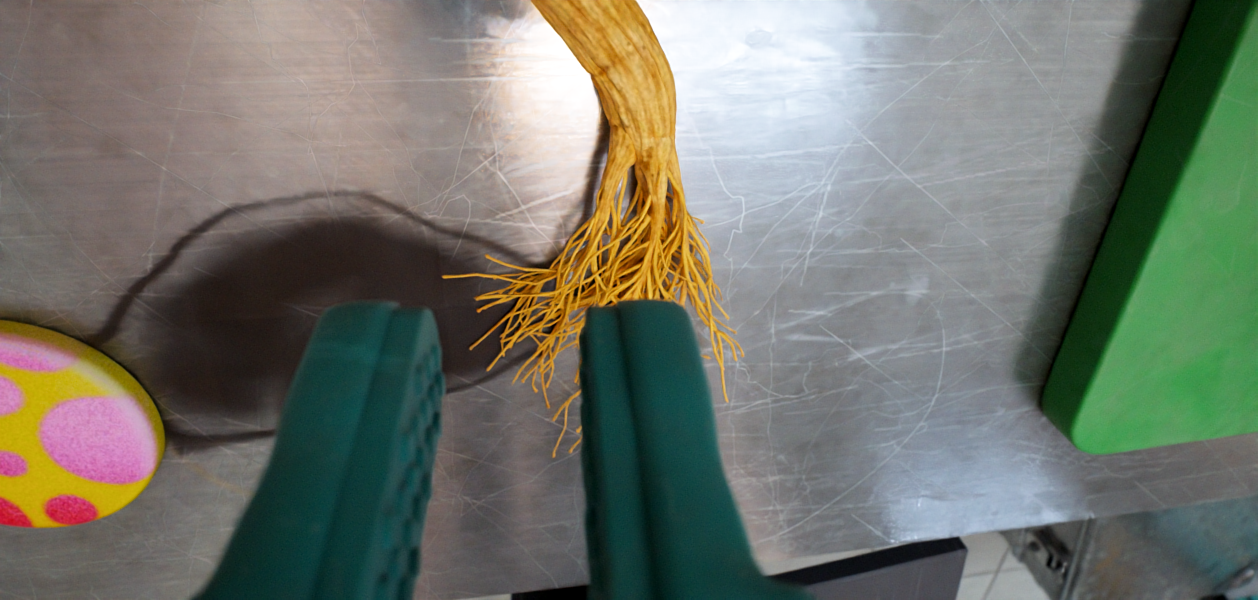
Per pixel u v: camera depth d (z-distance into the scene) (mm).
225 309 186
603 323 72
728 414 235
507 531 247
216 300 184
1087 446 246
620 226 180
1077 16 182
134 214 170
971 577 1858
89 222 169
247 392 200
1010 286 226
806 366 229
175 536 224
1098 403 235
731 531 52
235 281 182
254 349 194
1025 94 191
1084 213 216
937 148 196
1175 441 254
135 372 192
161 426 200
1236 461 298
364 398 61
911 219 206
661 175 168
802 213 199
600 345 69
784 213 198
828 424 245
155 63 153
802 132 187
